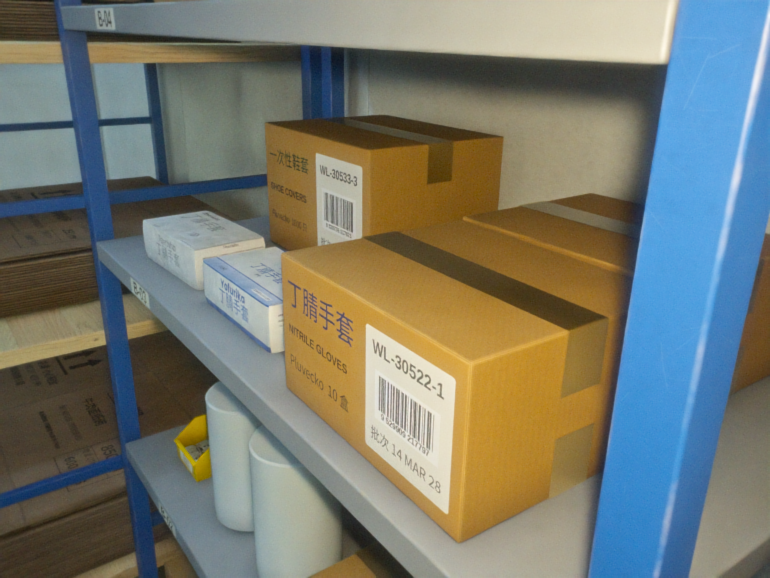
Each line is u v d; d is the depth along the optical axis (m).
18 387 2.152
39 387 2.152
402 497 0.589
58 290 1.575
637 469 0.342
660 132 0.296
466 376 0.484
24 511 1.607
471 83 1.193
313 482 0.983
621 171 0.981
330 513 1.025
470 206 1.092
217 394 1.147
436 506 0.551
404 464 0.580
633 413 0.337
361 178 0.980
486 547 0.534
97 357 2.351
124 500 1.678
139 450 1.403
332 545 1.050
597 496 0.594
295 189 1.160
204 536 1.170
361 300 0.588
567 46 0.326
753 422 0.712
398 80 1.358
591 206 0.910
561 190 1.076
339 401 0.660
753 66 0.260
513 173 1.153
